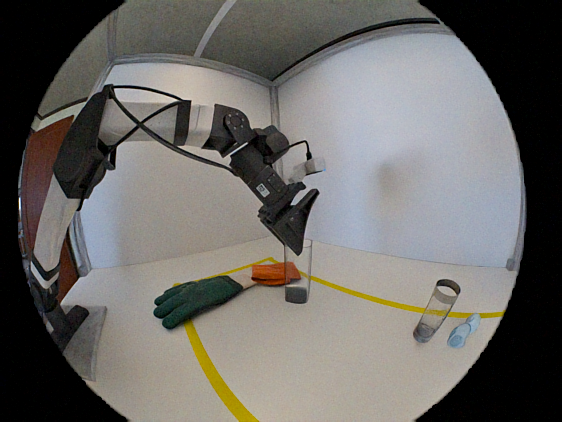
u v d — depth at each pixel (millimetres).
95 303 129
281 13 330
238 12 299
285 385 96
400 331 130
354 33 311
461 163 175
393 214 419
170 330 174
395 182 402
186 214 562
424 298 171
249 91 700
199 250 603
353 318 208
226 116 185
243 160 229
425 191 313
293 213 228
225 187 672
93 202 281
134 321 156
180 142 183
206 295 261
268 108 799
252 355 153
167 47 423
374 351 117
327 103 554
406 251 378
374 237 484
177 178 527
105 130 85
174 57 350
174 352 127
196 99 523
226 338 186
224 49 646
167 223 510
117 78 214
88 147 65
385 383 51
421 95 223
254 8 279
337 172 588
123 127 105
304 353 152
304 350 159
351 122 492
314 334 191
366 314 207
